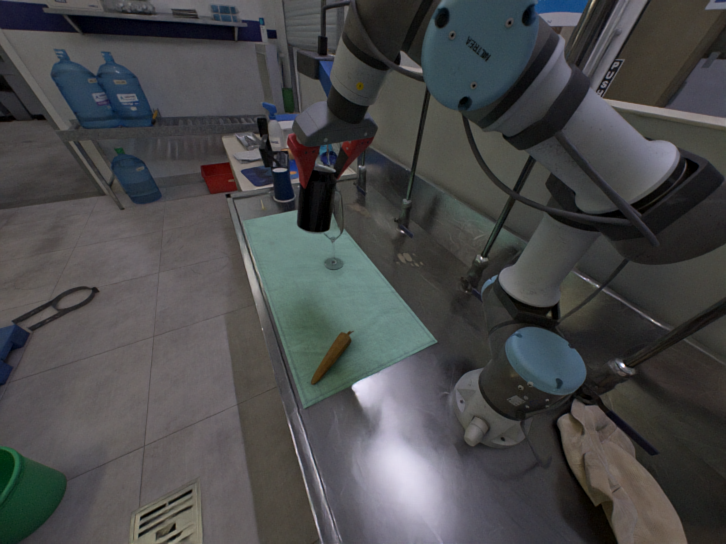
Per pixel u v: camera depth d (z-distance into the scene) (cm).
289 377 49.3
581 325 52.8
